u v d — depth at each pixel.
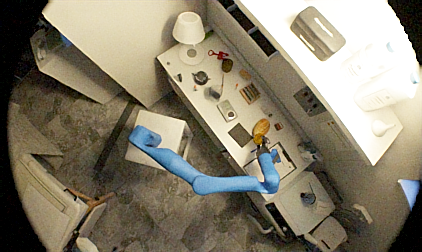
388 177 0.796
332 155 1.129
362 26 0.520
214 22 1.332
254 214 2.063
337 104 0.583
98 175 2.009
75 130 2.064
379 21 0.459
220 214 2.039
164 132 1.241
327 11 0.592
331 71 0.600
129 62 1.248
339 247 2.060
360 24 0.521
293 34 0.611
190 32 1.003
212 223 2.018
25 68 2.010
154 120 1.248
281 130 1.302
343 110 0.581
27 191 1.212
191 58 1.320
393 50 0.395
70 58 1.291
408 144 0.604
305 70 0.593
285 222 1.337
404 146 0.627
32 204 1.201
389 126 0.528
